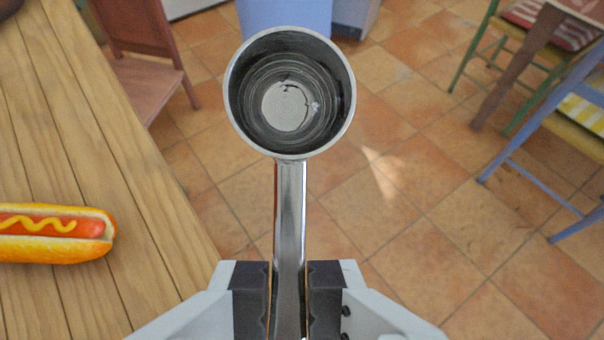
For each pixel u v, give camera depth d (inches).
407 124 62.34
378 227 50.40
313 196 53.58
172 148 59.21
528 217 51.30
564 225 50.52
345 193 53.82
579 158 57.73
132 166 14.65
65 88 17.54
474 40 56.53
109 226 11.90
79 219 11.16
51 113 16.63
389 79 69.57
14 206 11.62
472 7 85.26
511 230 50.07
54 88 17.55
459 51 74.90
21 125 16.06
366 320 2.77
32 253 10.99
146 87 52.58
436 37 77.94
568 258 47.58
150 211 13.38
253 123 3.84
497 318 43.07
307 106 4.07
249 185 54.74
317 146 3.42
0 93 17.35
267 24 52.16
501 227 50.36
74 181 14.22
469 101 65.79
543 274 46.29
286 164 3.32
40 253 10.99
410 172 56.13
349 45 76.27
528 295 44.69
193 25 80.98
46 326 10.98
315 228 50.33
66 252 10.93
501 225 50.54
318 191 54.05
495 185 54.63
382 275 46.26
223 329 2.92
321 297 3.06
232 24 81.17
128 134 15.71
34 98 17.12
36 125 16.06
